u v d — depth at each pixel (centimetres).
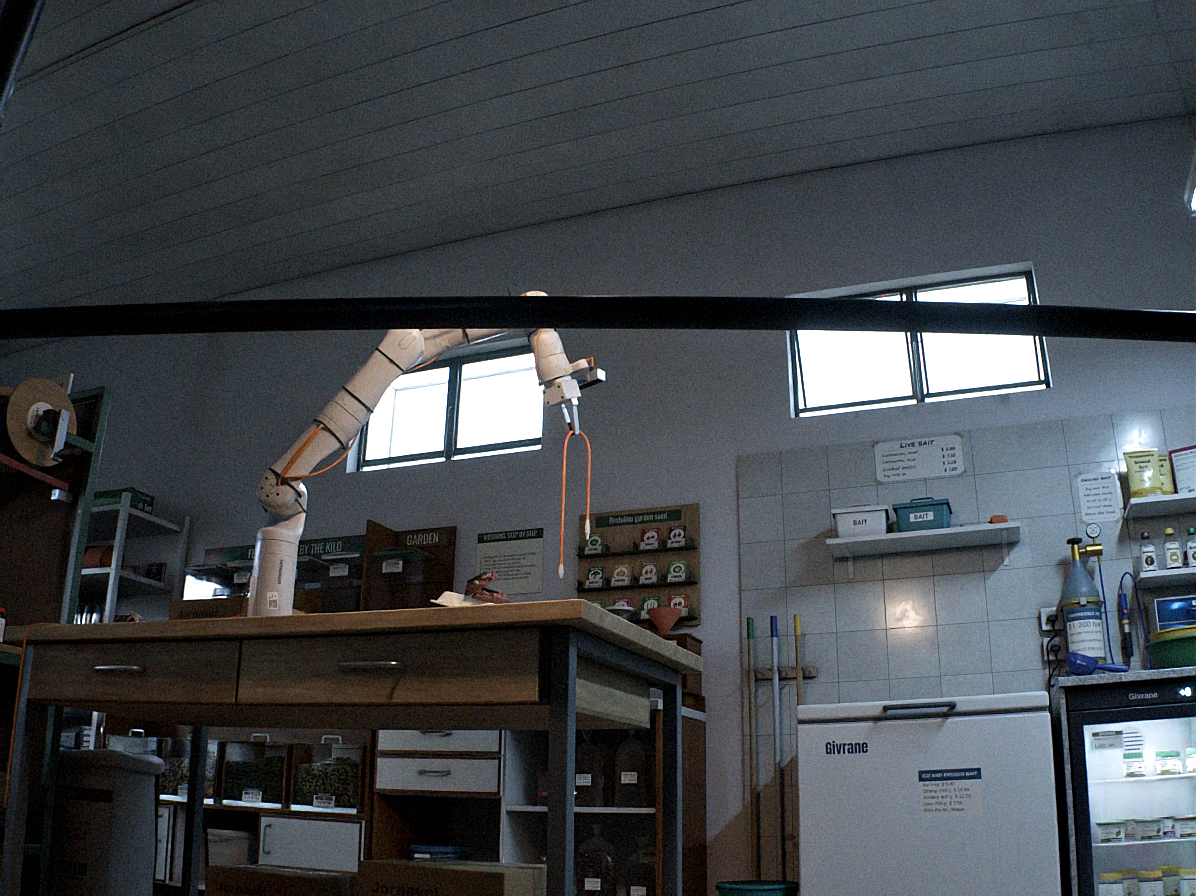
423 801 416.3
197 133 439.2
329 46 389.0
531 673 170.3
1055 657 366.7
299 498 213.5
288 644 189.7
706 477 444.4
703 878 385.2
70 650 210.8
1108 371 396.0
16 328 57.3
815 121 437.0
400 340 218.2
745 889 322.0
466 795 374.2
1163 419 381.0
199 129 436.5
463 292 523.9
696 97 423.4
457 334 226.5
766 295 461.5
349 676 182.6
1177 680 307.0
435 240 535.3
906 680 387.0
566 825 161.6
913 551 401.6
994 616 382.5
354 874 205.3
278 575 205.2
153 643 202.2
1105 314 56.9
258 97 417.4
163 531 539.3
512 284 514.2
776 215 472.8
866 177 462.3
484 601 213.0
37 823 237.1
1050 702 363.2
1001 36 378.5
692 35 386.5
